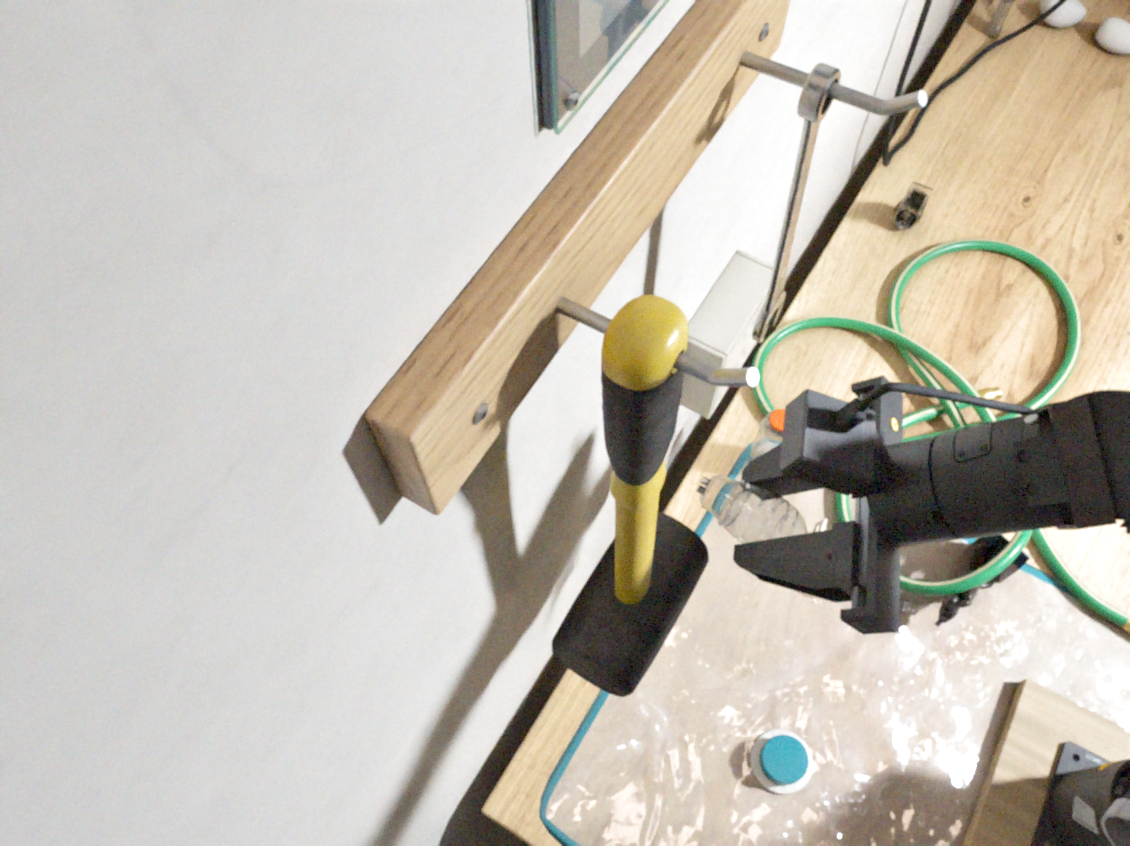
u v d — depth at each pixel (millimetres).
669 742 739
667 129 338
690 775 727
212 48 161
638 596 523
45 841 235
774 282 469
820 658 767
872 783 722
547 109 280
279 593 284
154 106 156
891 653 768
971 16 1107
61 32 135
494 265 298
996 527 474
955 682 756
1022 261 945
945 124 1030
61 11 134
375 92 207
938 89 1046
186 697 263
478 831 916
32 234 147
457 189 261
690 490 837
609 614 528
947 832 706
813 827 709
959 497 474
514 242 302
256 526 252
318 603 313
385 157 222
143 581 218
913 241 958
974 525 478
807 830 708
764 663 766
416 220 249
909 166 1004
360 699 400
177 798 289
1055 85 1054
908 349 877
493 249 301
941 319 915
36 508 176
